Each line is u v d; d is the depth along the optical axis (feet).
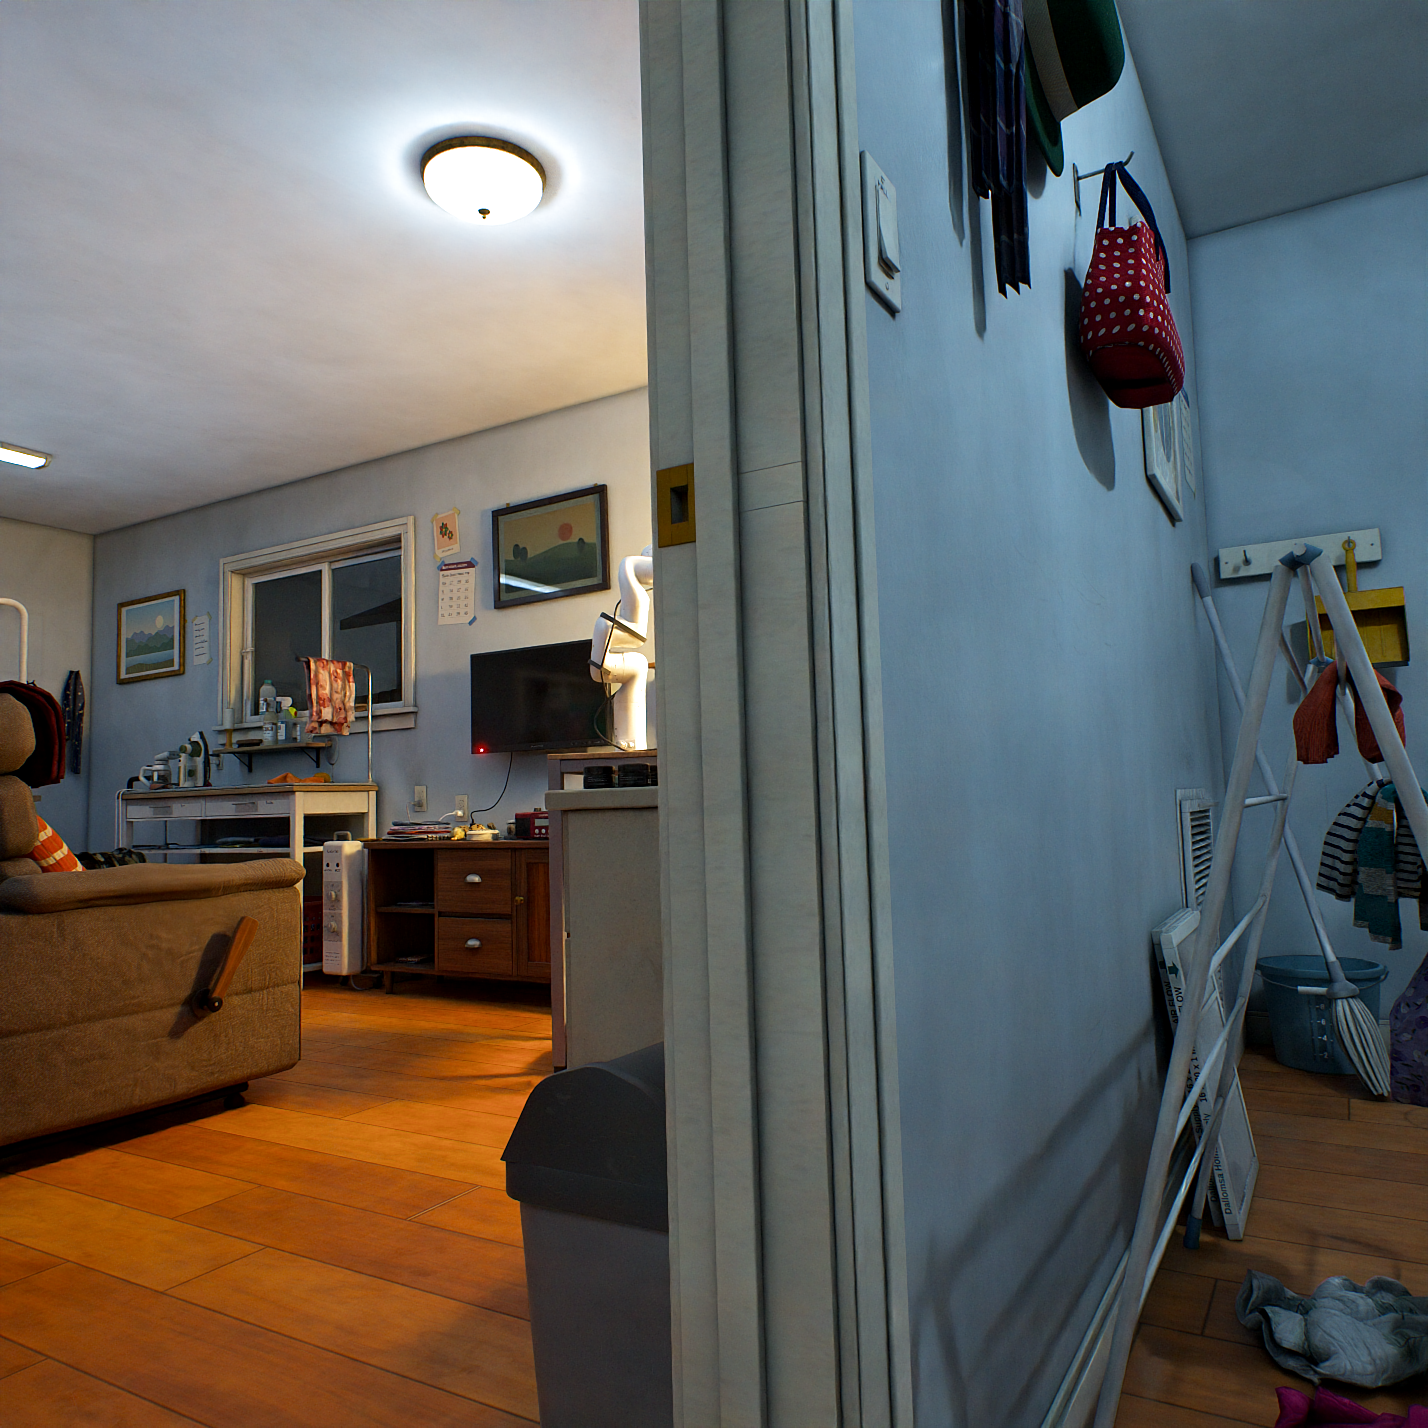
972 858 3.376
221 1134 8.170
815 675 2.444
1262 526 10.374
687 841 2.569
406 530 16.364
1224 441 10.592
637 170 9.414
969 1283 3.079
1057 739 4.486
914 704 3.015
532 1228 3.342
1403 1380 4.268
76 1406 4.421
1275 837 5.546
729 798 2.475
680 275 2.677
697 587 2.556
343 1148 7.739
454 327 12.360
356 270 11.001
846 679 2.508
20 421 14.850
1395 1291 4.863
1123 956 5.401
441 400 14.539
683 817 2.578
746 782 2.487
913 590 3.073
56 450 16.046
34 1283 5.617
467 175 9.002
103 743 20.270
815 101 2.562
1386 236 9.985
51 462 16.573
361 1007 13.379
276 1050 8.901
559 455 14.952
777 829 2.447
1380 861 3.308
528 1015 12.539
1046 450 4.682
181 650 19.080
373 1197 6.731
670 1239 2.554
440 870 13.734
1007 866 3.710
